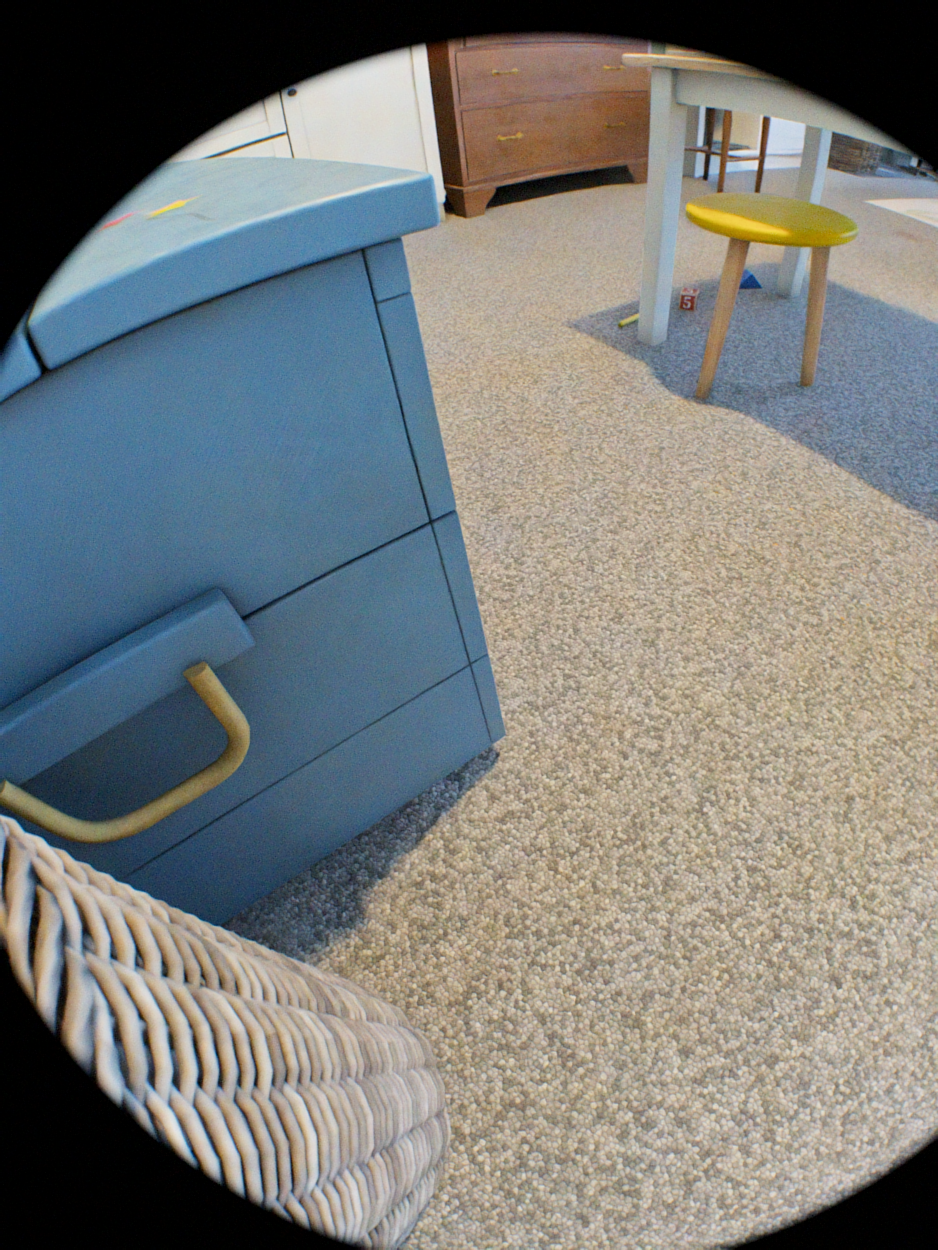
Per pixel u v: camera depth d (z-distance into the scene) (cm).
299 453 22.9
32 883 10.8
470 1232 32.1
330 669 32.6
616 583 68.9
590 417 92.6
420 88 141.6
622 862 48.4
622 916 45.7
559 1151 35.6
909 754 53.0
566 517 77.0
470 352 110.3
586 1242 31.4
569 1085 38.3
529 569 71.1
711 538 73.1
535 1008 41.7
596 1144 35.7
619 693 59.1
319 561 27.2
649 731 56.1
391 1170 22.3
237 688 29.0
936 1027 38.3
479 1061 39.5
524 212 182.5
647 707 57.9
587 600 67.4
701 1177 33.9
